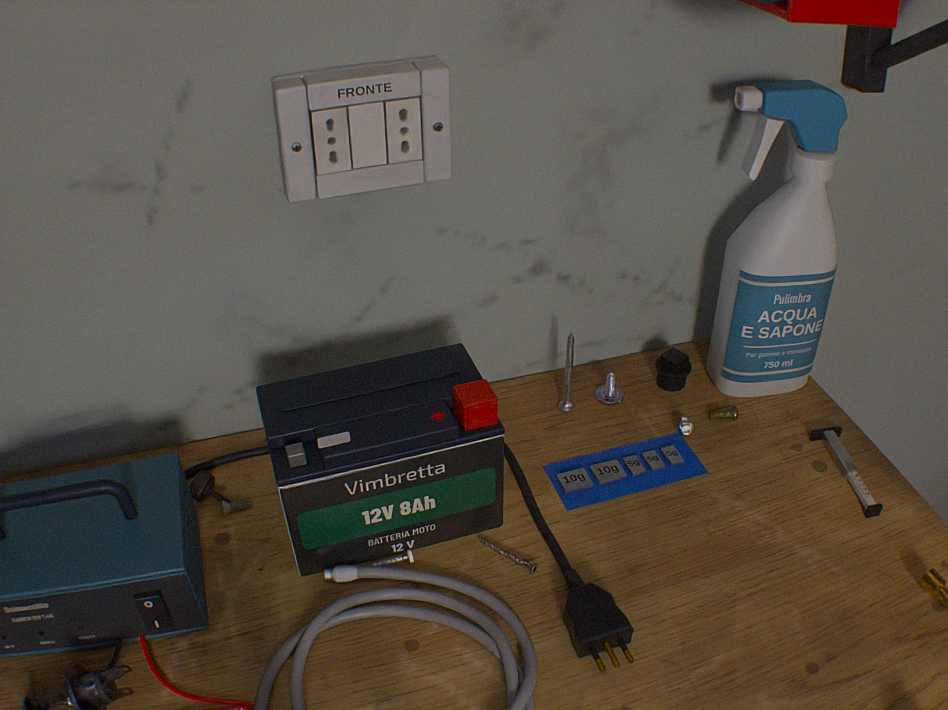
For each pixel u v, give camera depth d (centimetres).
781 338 66.8
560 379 73.4
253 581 55.0
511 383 73.0
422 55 55.5
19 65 46.4
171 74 50.6
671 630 51.3
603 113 62.2
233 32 50.5
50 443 62.9
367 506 53.5
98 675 43.6
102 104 50.1
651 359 75.6
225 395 65.9
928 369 94.8
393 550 56.7
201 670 48.7
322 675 48.9
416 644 50.9
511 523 59.6
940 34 53.8
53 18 45.6
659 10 58.5
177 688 47.4
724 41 61.5
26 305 55.9
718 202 70.2
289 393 55.0
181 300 60.0
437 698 47.6
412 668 49.4
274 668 48.3
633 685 48.0
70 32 46.5
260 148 55.6
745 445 65.8
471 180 62.1
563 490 61.9
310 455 51.8
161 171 54.1
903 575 53.4
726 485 62.1
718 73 63.0
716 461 64.3
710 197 69.7
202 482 60.0
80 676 43.8
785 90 56.4
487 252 66.1
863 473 62.4
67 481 52.8
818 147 59.2
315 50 53.0
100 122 50.7
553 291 70.1
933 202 78.9
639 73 61.1
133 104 50.9
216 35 50.2
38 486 52.2
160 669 48.5
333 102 51.8
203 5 48.8
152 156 53.3
